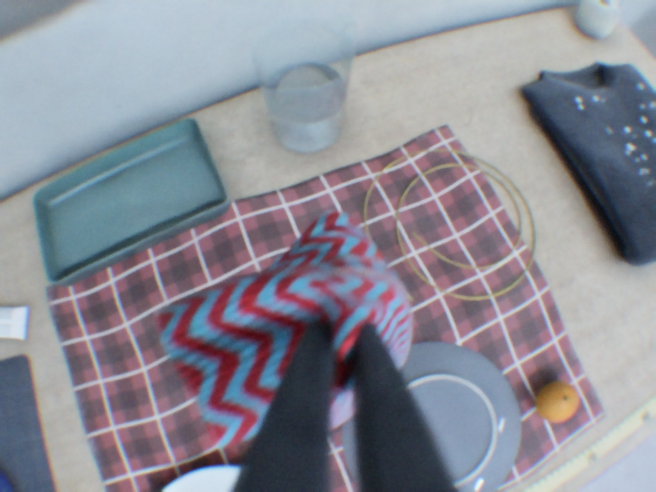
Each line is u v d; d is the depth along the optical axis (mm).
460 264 578
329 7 615
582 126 622
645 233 542
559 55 725
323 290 109
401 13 680
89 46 494
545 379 525
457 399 495
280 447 71
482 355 534
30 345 536
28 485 464
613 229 586
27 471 471
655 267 579
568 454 490
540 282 571
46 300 559
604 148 599
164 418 508
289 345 112
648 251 539
